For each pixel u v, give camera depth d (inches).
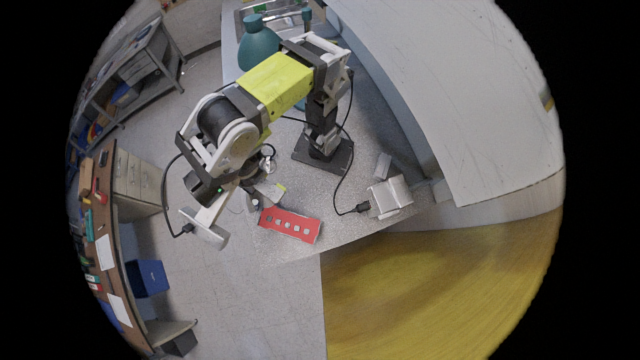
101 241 26.39
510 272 5.54
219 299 50.09
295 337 46.78
